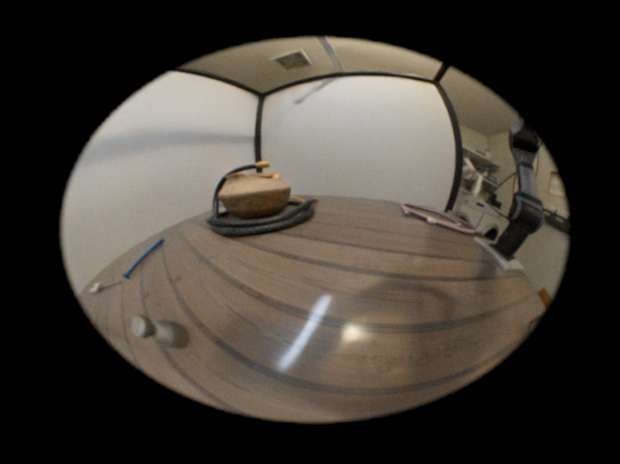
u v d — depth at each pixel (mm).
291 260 120
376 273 97
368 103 148
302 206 245
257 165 223
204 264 101
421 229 186
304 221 228
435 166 260
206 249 131
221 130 225
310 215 237
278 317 56
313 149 423
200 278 79
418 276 82
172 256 101
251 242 155
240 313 54
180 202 260
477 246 98
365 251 132
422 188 355
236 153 393
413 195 395
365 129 276
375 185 444
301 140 402
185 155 179
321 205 357
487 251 70
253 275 96
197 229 204
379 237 163
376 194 469
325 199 462
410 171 335
